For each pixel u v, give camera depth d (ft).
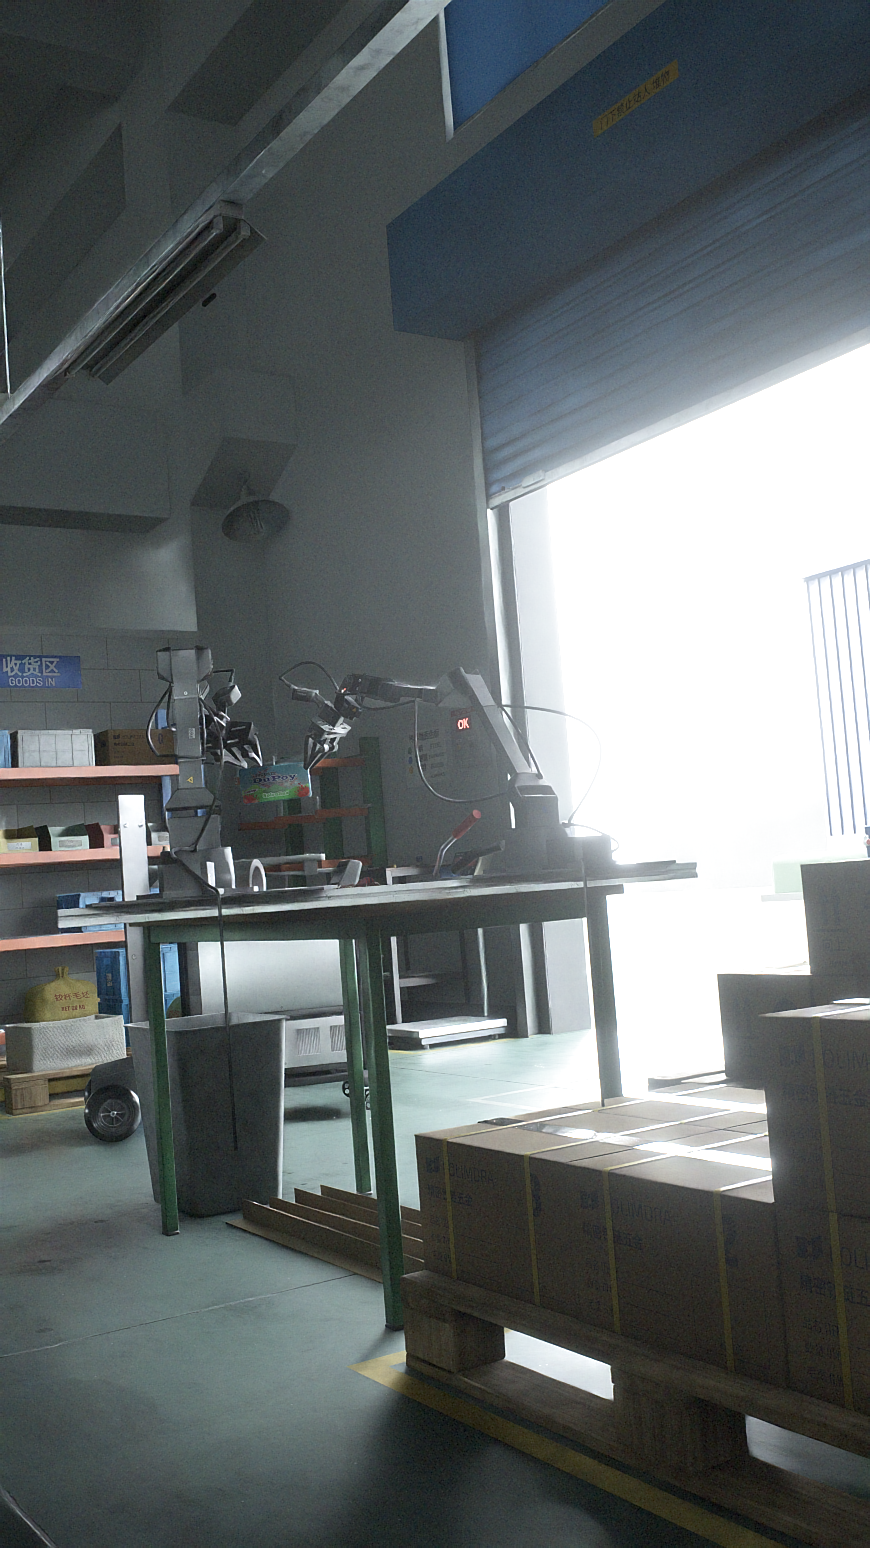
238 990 16.506
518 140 20.466
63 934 26.366
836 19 15.644
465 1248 7.469
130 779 28.942
